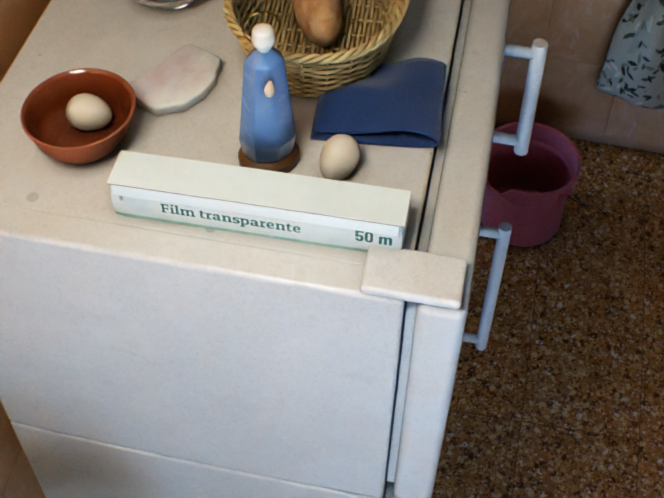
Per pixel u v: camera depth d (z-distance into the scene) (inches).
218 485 56.79
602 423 109.30
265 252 42.49
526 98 58.63
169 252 42.49
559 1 120.56
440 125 46.58
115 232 43.16
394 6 49.13
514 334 116.68
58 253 43.38
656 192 130.35
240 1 49.50
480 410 110.52
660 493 103.86
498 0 53.31
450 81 49.95
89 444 56.51
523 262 123.16
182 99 47.40
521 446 107.71
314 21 48.45
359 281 41.57
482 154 46.25
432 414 46.65
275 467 53.69
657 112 129.72
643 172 132.55
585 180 131.56
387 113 46.23
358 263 42.16
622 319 117.89
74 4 52.94
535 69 56.82
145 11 52.44
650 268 122.57
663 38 114.22
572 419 109.68
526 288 120.74
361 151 46.08
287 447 51.76
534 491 104.38
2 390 54.05
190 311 44.49
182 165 42.84
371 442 49.66
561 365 114.02
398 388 46.48
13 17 53.64
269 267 42.01
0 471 61.38
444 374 44.06
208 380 48.48
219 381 48.33
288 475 54.07
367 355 44.18
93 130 45.94
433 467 50.45
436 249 42.83
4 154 46.07
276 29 50.77
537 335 116.58
